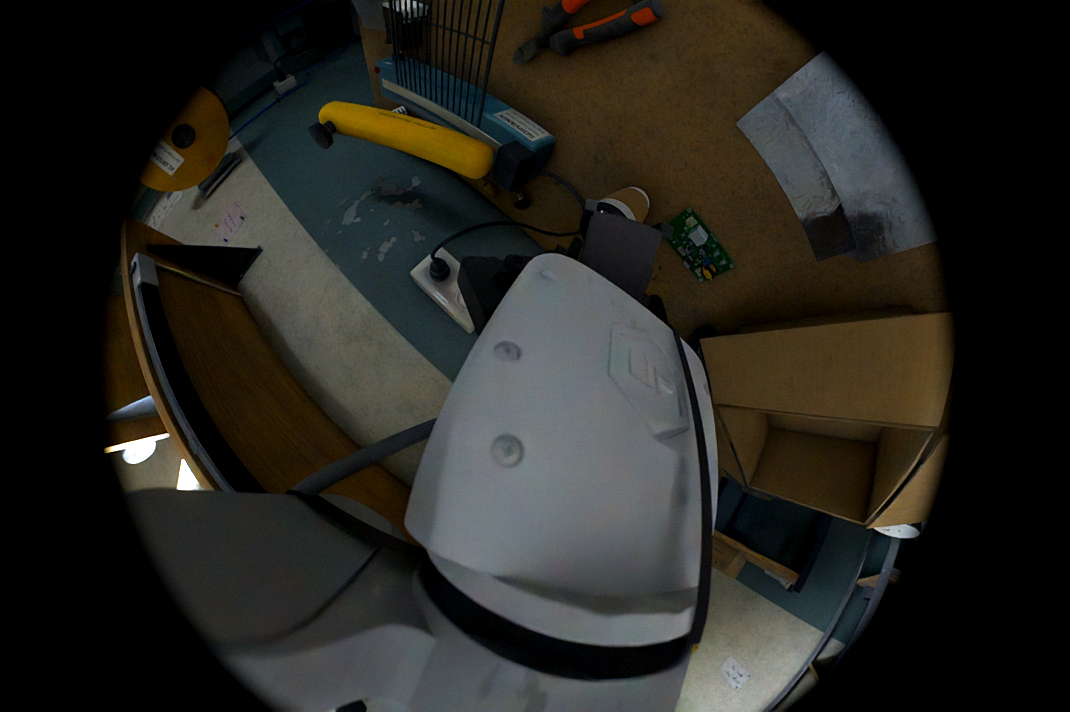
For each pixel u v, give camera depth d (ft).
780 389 0.429
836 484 0.403
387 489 1.009
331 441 0.922
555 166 0.850
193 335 0.335
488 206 1.390
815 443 0.635
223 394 0.416
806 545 1.146
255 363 0.702
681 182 0.554
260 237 0.835
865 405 0.171
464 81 0.556
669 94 0.315
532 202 1.165
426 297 1.274
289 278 0.963
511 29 0.287
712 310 0.890
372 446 0.174
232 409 0.432
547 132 0.669
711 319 0.933
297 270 0.982
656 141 0.485
